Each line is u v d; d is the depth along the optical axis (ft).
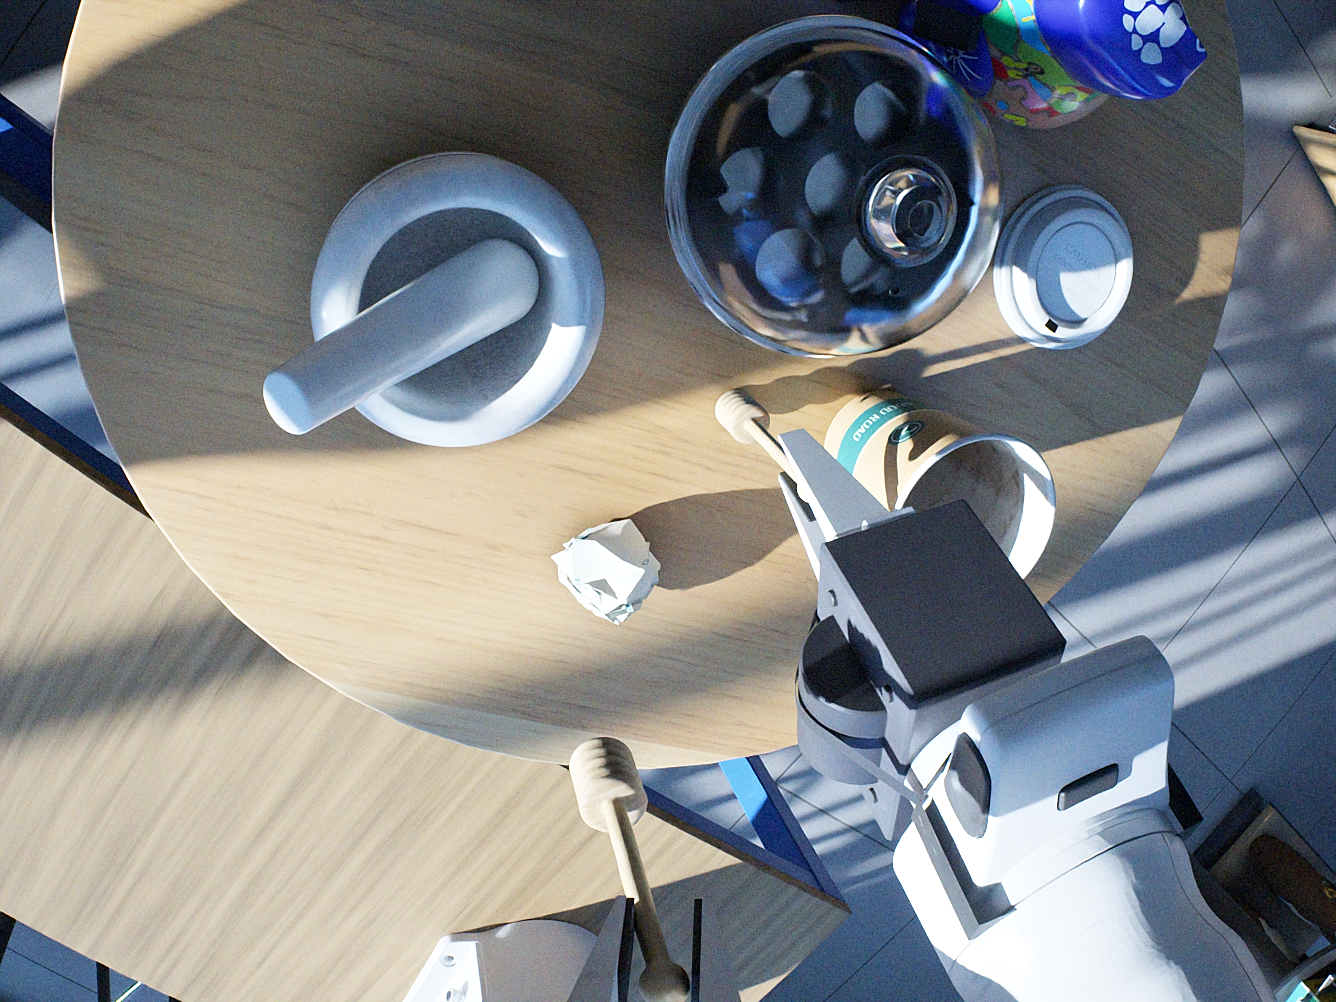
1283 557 7.476
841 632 1.289
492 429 1.467
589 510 1.864
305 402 1.205
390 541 1.791
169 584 2.269
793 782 6.929
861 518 1.416
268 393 1.231
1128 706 0.954
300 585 1.778
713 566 1.969
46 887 2.475
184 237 1.510
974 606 1.200
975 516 1.295
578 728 2.030
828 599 1.290
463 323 1.393
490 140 1.582
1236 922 6.003
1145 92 1.339
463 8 1.490
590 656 1.976
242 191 1.509
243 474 1.679
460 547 1.828
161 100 1.419
